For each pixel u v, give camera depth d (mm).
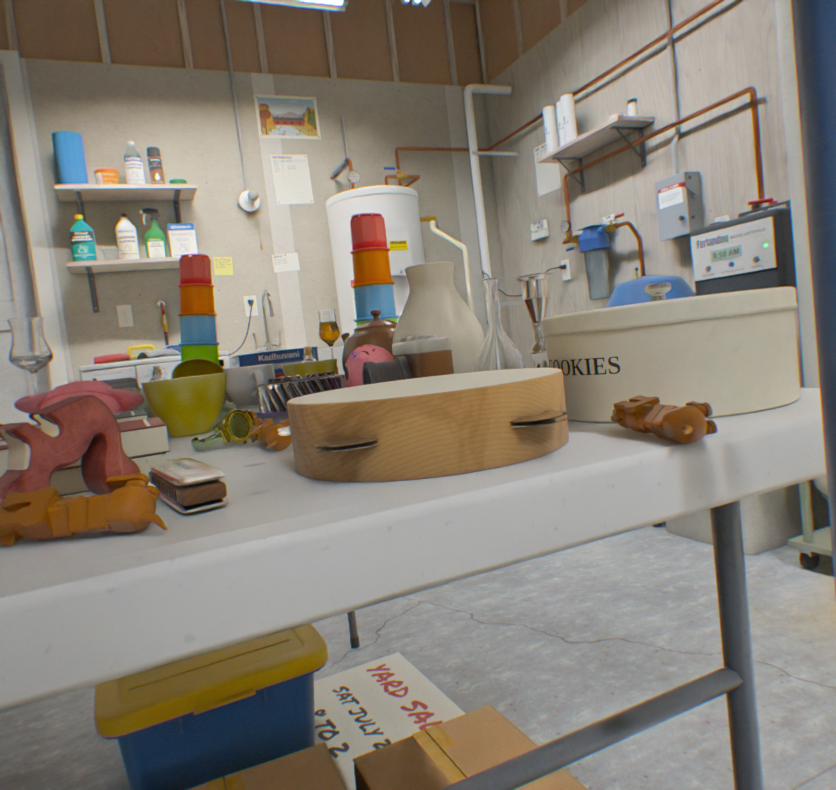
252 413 668
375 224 1228
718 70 2577
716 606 1767
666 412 381
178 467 376
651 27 2851
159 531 312
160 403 747
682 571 2036
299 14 3656
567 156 3319
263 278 3576
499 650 1663
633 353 465
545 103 3588
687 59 2703
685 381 453
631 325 461
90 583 249
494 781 441
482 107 4126
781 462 402
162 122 3353
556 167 3572
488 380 412
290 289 3638
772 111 2395
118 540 304
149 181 3332
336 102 3732
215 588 264
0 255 3182
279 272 3612
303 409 398
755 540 2095
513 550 322
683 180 2698
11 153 3183
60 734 1508
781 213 2126
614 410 453
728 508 525
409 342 636
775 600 1761
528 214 3872
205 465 373
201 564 264
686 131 2756
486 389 364
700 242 2406
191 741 1060
